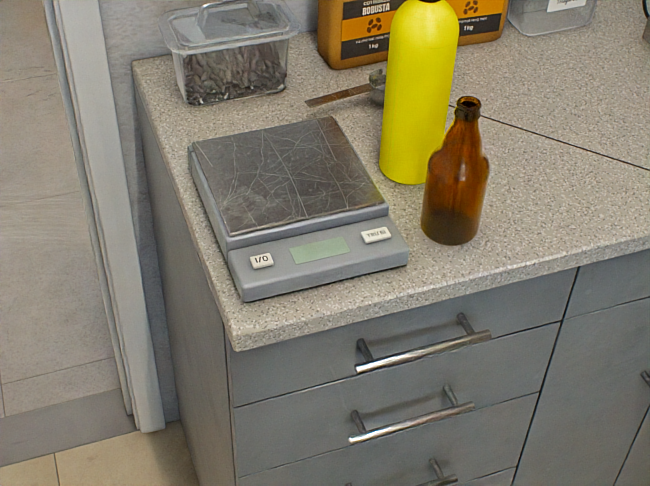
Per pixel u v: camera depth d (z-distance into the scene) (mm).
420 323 1071
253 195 1016
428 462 1300
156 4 1264
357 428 1133
